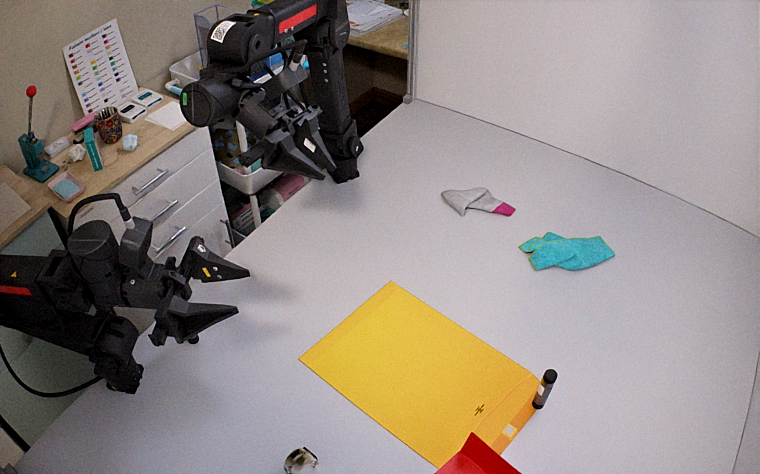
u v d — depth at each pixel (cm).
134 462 77.2
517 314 97.7
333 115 107.9
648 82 108.4
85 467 75.5
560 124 128.5
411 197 119.7
